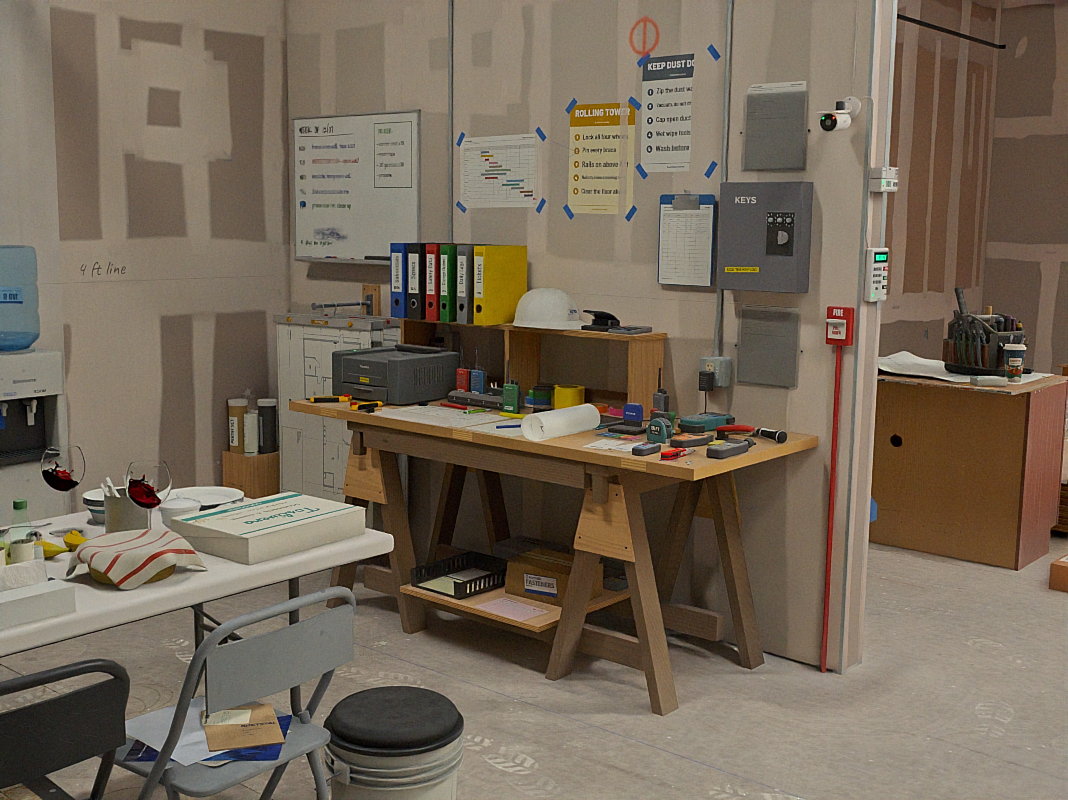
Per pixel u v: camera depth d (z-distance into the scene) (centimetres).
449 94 499.3
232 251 553.0
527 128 477.1
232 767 237.0
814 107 398.6
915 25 1065.8
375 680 403.5
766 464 423.8
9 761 191.9
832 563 411.2
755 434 404.2
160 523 307.4
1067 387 564.6
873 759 349.2
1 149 468.3
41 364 439.9
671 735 363.6
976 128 1193.4
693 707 384.6
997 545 544.0
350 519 295.4
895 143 1060.2
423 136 513.7
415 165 516.8
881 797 326.3
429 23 504.7
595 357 467.1
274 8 556.6
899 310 1101.7
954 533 556.2
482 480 489.5
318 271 565.8
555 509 487.8
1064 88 1178.9
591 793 326.5
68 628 235.9
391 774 264.4
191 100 529.0
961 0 1134.8
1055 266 1201.1
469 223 501.9
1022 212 1216.1
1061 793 329.9
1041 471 549.6
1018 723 375.6
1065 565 509.0
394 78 521.1
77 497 507.6
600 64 451.7
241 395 565.0
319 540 288.0
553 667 404.2
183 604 255.4
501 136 486.0
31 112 475.7
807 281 405.5
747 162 416.0
